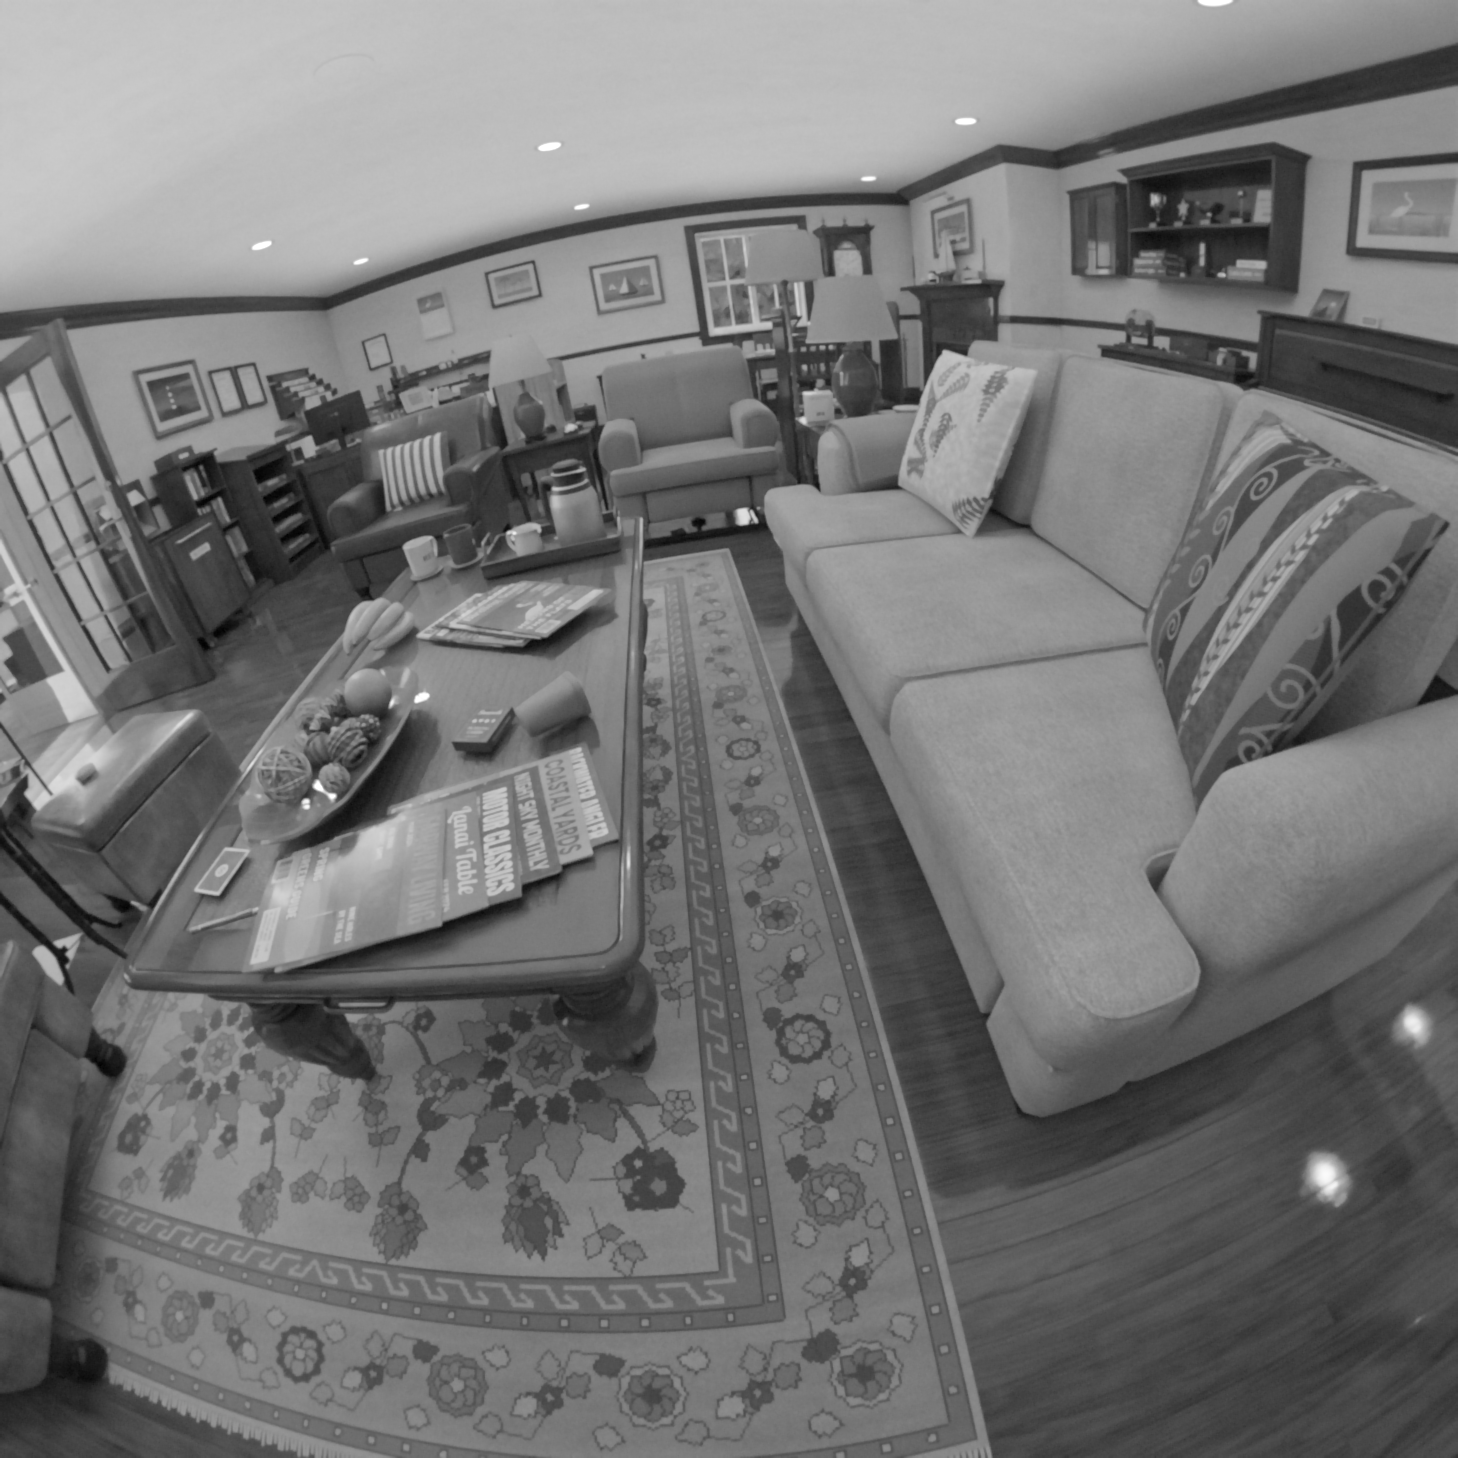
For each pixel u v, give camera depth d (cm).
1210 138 182.2
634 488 270.9
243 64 97.7
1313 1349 34.5
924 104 239.4
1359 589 38.7
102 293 212.2
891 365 306.2
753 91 224.1
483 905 61.7
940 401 142.1
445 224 382.3
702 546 291.9
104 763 123.3
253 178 179.4
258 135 144.6
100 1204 67.9
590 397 615.8
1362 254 135.4
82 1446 32.6
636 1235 72.3
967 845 72.9
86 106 77.5
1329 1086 62.3
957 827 75.7
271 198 210.4
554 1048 99.8
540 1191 78.7
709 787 151.0
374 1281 65.5
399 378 542.3
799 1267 65.8
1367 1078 60.0
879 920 113.3
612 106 224.7
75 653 248.2
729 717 173.4
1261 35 94.9
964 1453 40.6
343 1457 42.2
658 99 224.0
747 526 299.5
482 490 285.4
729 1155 81.2
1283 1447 27.1
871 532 152.4
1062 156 296.6
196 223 195.9
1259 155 147.7
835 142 319.6
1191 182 210.7
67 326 206.9
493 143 242.1
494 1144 85.5
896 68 192.9
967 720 85.1
